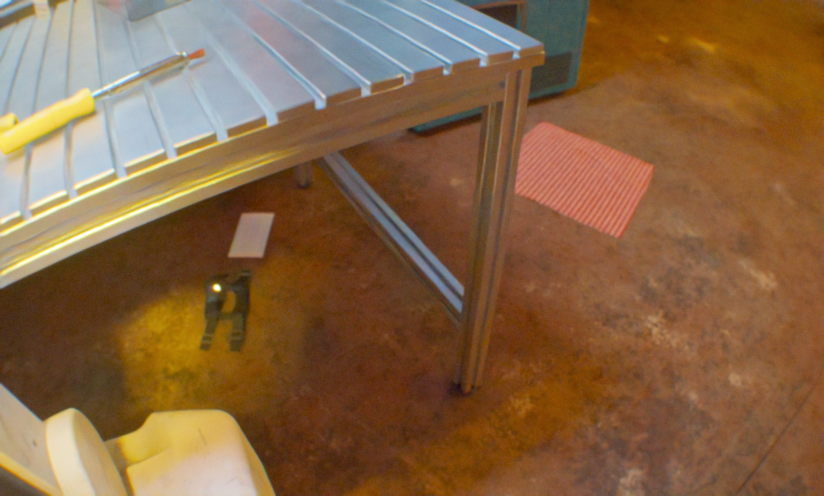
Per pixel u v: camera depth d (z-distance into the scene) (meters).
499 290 1.326
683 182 1.700
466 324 0.978
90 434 0.510
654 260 1.414
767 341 1.197
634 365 1.160
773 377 1.113
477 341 0.982
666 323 1.250
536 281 1.350
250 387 1.103
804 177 1.799
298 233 1.462
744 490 0.907
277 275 1.345
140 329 1.198
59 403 1.020
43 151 0.448
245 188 1.607
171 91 0.526
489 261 0.851
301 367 1.148
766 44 3.098
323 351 1.181
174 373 1.114
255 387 1.104
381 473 0.975
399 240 1.114
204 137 0.457
